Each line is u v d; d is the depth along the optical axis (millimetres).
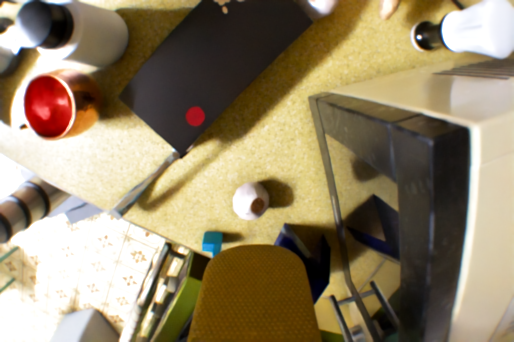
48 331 1783
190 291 542
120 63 347
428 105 172
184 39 297
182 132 336
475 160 126
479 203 135
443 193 132
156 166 404
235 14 291
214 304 203
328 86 378
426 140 125
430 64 371
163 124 331
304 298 206
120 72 352
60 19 198
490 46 220
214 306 200
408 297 195
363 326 411
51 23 187
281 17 295
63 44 220
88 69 345
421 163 135
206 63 309
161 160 402
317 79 374
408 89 236
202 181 417
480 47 234
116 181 408
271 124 393
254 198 387
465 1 321
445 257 150
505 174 129
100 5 315
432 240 144
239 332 175
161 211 431
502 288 169
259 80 370
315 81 375
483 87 175
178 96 321
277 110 387
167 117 328
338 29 350
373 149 198
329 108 280
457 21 253
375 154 197
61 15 199
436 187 130
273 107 385
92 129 377
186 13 331
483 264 155
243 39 302
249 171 417
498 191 133
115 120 375
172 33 294
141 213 431
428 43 336
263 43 305
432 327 177
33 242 1465
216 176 416
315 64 366
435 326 177
